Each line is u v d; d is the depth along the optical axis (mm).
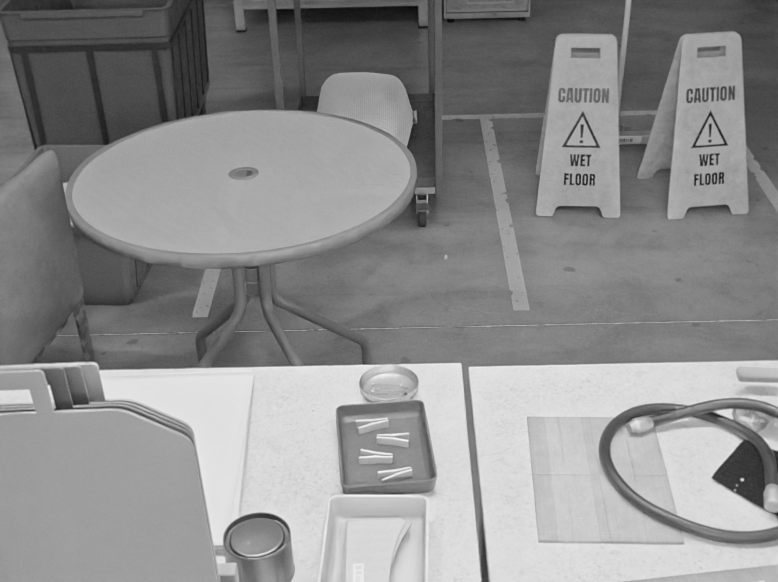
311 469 1423
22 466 887
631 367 1602
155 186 2529
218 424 1486
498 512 1346
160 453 884
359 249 3811
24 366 942
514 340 3302
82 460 886
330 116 2861
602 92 3853
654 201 4076
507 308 3459
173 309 3499
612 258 3717
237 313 2712
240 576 1225
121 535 939
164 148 2714
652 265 3670
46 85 3981
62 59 3929
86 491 906
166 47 3910
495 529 1321
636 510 1338
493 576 1255
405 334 3344
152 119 4061
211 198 2464
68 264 2876
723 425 1468
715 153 3898
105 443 876
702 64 3811
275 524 1256
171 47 3939
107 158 2671
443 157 4460
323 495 1380
